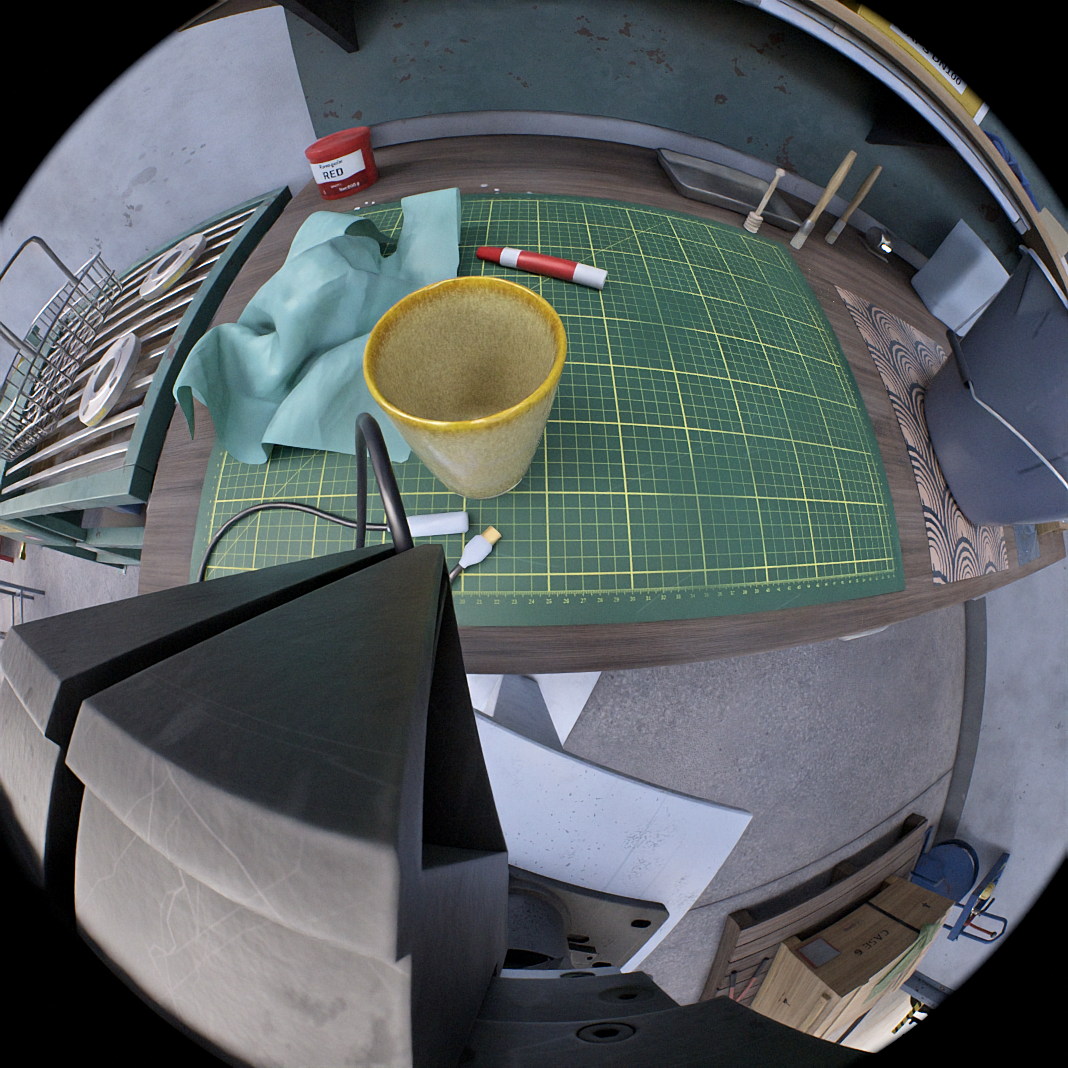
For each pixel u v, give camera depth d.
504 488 0.217
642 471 0.246
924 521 0.262
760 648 0.226
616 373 0.264
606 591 0.227
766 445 0.259
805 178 0.347
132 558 0.663
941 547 0.256
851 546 0.245
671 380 0.266
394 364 0.158
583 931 0.141
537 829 0.168
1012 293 0.095
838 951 0.436
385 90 0.248
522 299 0.149
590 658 0.220
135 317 0.277
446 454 0.150
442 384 0.204
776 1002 0.417
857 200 0.273
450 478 0.187
